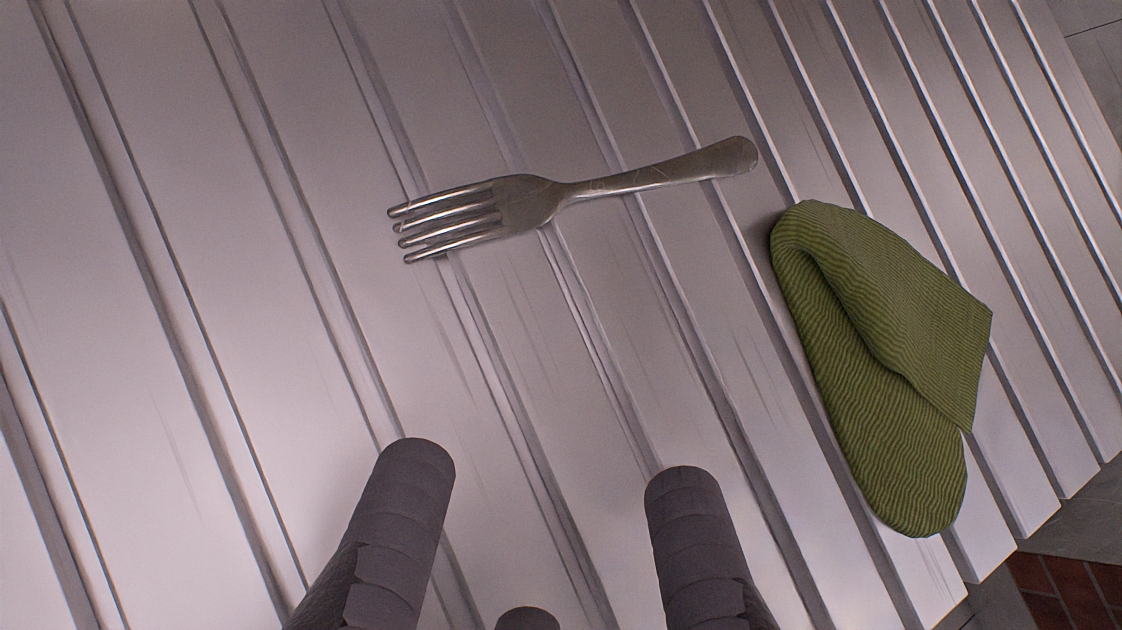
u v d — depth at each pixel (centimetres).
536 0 29.4
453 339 23.3
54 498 18.9
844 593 27.5
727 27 32.5
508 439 23.3
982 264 36.2
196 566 18.8
